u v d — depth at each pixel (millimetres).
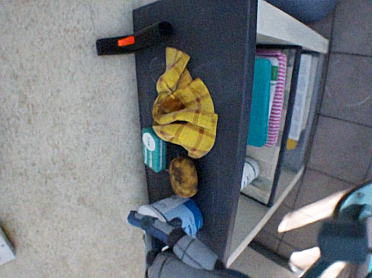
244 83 291
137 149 569
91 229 528
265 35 342
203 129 362
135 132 548
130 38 381
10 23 278
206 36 311
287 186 857
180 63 355
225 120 337
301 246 1156
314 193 1017
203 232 484
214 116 349
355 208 823
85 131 446
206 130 363
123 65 465
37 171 389
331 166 913
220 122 347
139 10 410
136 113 532
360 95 733
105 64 433
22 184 371
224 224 417
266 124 553
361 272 487
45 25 321
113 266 628
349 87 758
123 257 651
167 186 541
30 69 328
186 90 368
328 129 880
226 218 407
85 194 489
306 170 1021
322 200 990
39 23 312
